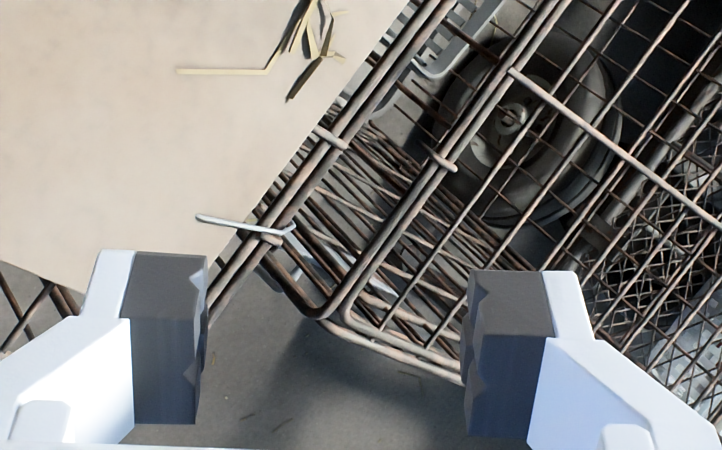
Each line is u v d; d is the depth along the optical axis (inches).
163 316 5.92
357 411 72.57
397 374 72.74
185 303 6.03
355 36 18.02
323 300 66.06
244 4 16.72
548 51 58.39
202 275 6.29
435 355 25.18
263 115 17.89
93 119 16.41
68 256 17.36
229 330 63.50
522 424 6.33
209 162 17.81
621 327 82.89
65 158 16.49
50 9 15.26
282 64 17.59
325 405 70.72
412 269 36.08
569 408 5.96
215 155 17.80
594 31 22.77
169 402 6.20
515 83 60.17
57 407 5.24
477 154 59.85
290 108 18.08
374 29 18.15
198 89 17.05
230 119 17.61
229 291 20.12
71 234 17.19
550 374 6.03
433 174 22.48
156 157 17.27
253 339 64.78
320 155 19.61
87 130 16.45
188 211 18.08
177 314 5.95
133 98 16.57
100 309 5.92
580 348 5.93
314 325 66.71
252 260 20.04
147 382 6.12
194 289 6.13
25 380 5.38
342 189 62.52
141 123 16.84
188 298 6.06
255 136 18.01
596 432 5.80
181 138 17.33
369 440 74.65
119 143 16.82
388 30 54.45
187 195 17.91
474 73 60.97
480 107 22.09
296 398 69.06
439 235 68.28
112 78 16.23
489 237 50.61
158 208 17.76
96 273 6.17
